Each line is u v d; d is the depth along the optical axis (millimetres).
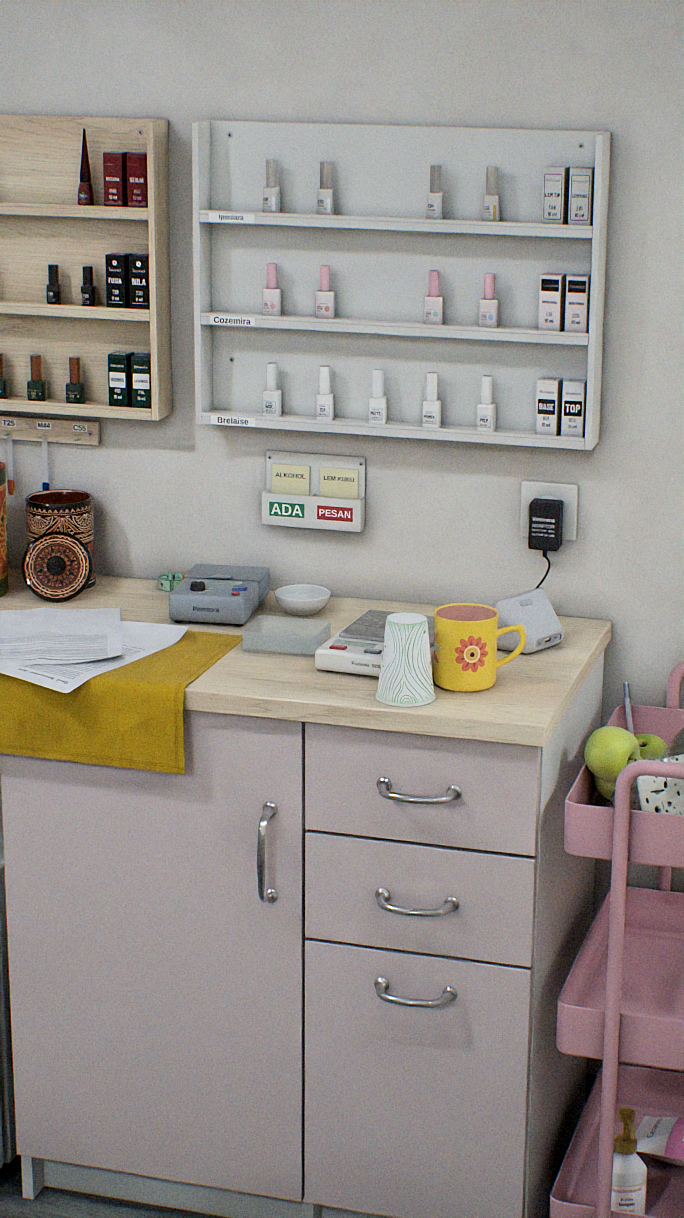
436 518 3334
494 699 2946
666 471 3214
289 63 3208
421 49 3148
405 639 2899
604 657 3318
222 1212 3291
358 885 3009
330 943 3048
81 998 3187
